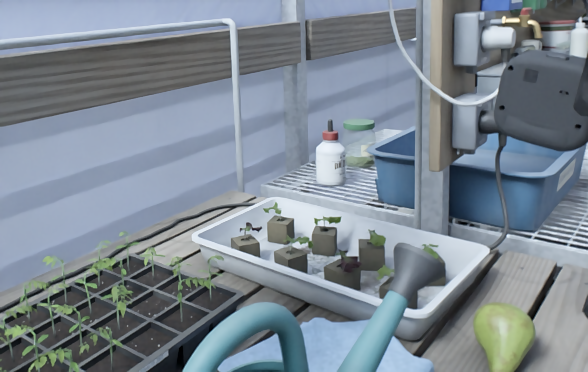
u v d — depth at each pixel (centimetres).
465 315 72.7
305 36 158.5
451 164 99.9
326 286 72.9
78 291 76.1
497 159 91.6
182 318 67.6
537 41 286.0
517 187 94.1
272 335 72.9
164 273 80.4
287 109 161.3
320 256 91.5
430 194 97.7
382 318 50.2
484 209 99.0
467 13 87.6
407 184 108.1
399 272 52.1
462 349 65.9
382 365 60.6
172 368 64.0
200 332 67.0
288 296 80.2
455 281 71.5
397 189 109.9
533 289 77.8
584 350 64.3
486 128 89.7
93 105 104.1
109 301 72.2
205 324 66.1
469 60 88.1
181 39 119.9
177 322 67.7
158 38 115.1
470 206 100.6
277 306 42.3
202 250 90.6
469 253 81.7
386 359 61.4
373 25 185.6
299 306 77.6
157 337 64.8
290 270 77.3
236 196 123.2
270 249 95.3
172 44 118.0
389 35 195.1
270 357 65.6
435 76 87.4
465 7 92.7
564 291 76.8
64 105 99.5
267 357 65.6
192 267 91.1
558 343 65.8
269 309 41.5
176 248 98.7
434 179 96.8
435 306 66.2
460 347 66.3
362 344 49.4
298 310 77.3
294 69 157.5
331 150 124.3
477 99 89.3
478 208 99.7
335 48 168.3
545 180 93.2
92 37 98.8
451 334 68.9
